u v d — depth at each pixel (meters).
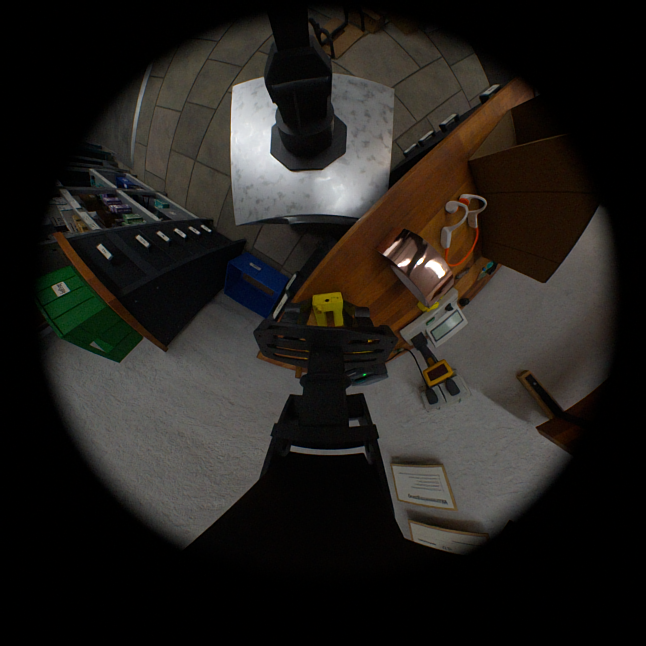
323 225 0.802
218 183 0.404
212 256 0.464
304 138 0.084
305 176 0.179
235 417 0.308
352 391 0.581
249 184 0.167
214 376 0.395
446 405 0.161
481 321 0.204
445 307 0.206
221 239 0.556
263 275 0.831
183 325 0.367
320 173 0.176
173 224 0.249
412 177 0.077
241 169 0.132
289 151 0.124
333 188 0.205
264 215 0.233
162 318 0.199
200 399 0.243
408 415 0.255
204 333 0.514
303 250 0.925
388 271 0.176
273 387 0.647
